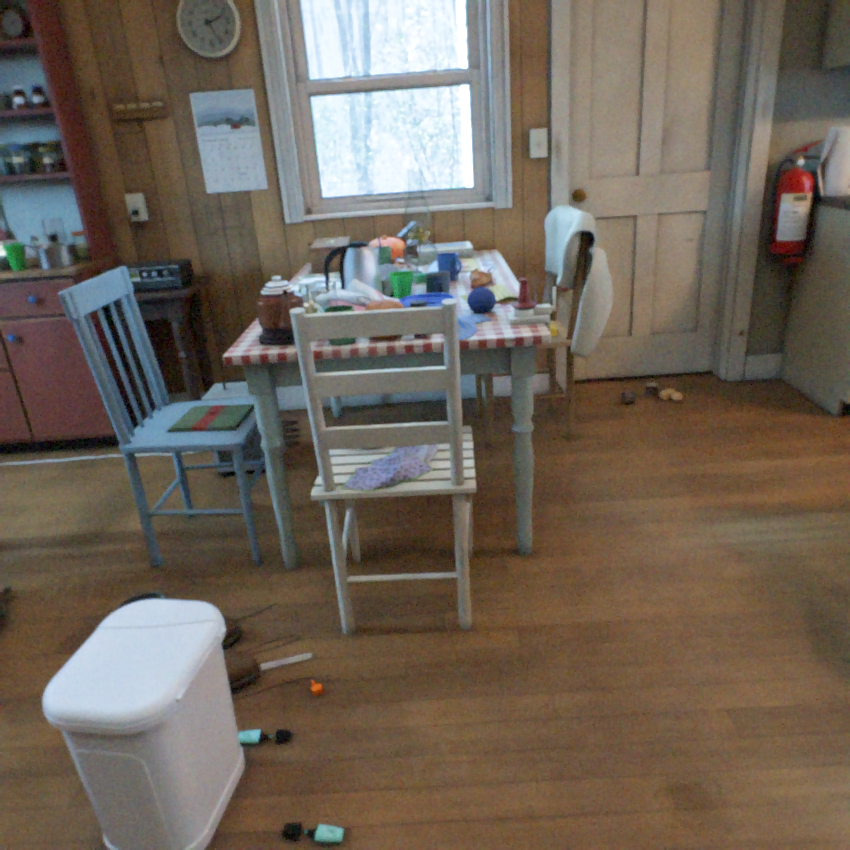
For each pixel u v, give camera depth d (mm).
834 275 3032
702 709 1623
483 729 1612
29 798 1521
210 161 3160
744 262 3345
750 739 1537
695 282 3533
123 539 2519
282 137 3122
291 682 1794
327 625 1995
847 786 1415
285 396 3593
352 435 1704
